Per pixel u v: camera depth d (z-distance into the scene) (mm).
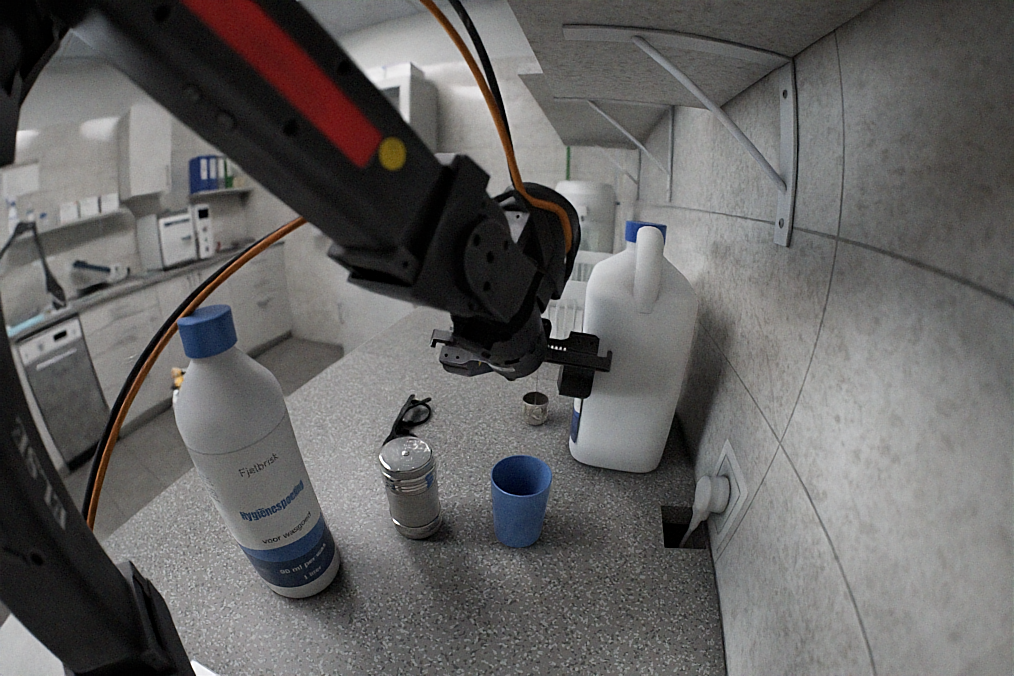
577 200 1162
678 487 365
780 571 154
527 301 224
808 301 191
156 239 1673
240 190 2585
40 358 839
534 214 218
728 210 356
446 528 325
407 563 282
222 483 173
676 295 324
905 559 59
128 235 1707
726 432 314
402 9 1810
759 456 234
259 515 189
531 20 207
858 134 117
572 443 422
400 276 146
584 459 408
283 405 216
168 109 80
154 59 52
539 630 221
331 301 2836
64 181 1064
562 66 303
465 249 156
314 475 379
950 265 63
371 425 484
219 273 187
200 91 67
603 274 372
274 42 77
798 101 176
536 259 225
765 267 263
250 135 86
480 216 174
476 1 1771
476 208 164
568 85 366
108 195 1390
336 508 336
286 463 207
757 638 143
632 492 366
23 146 643
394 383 599
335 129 105
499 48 1876
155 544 224
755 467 236
